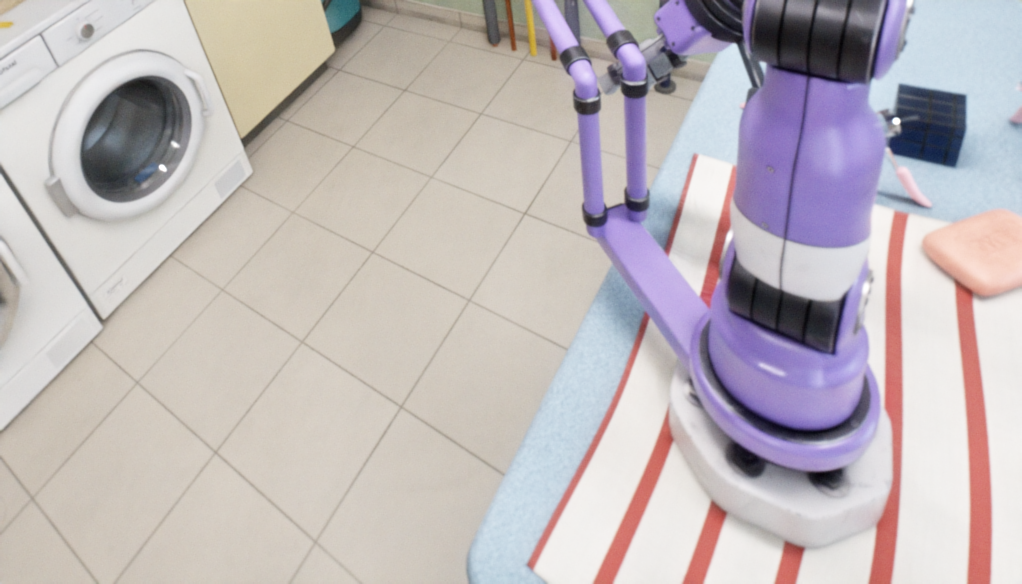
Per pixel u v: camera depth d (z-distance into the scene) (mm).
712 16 573
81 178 1730
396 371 1616
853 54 317
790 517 505
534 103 2248
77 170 1715
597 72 2299
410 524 1356
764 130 383
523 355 1578
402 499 1395
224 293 1913
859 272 424
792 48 334
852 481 507
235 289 1915
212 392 1679
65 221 1766
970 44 882
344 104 2468
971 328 615
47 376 1783
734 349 491
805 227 390
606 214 659
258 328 1797
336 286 1848
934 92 762
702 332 562
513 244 1827
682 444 575
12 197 1625
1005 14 910
